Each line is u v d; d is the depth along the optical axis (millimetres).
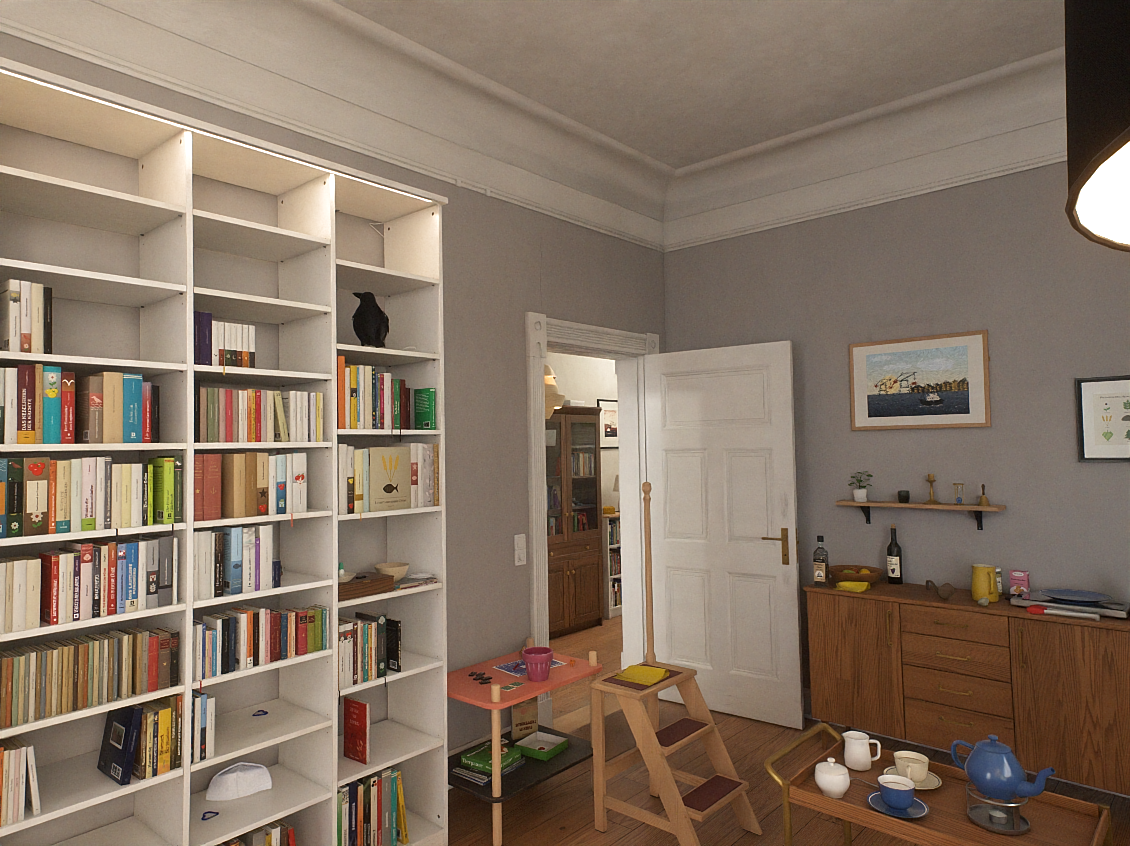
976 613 3524
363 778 2852
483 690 3282
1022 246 3826
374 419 2943
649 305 5096
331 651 2752
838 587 3967
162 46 2808
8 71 2074
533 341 4177
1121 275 3565
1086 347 3646
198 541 2437
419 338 3273
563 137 4253
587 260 4614
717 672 4611
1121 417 3543
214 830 2486
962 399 3976
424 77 3543
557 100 3849
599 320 4681
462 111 3804
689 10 3090
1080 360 3660
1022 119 3823
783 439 4390
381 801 2906
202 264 2877
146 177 2646
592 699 3253
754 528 4493
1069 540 3678
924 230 4128
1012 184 3861
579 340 4507
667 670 3318
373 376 2947
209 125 2461
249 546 2552
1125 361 3549
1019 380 3822
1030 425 3788
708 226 5018
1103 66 397
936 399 4059
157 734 2324
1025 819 1890
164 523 2362
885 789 1930
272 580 2615
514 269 4134
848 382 4384
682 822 2947
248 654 2539
